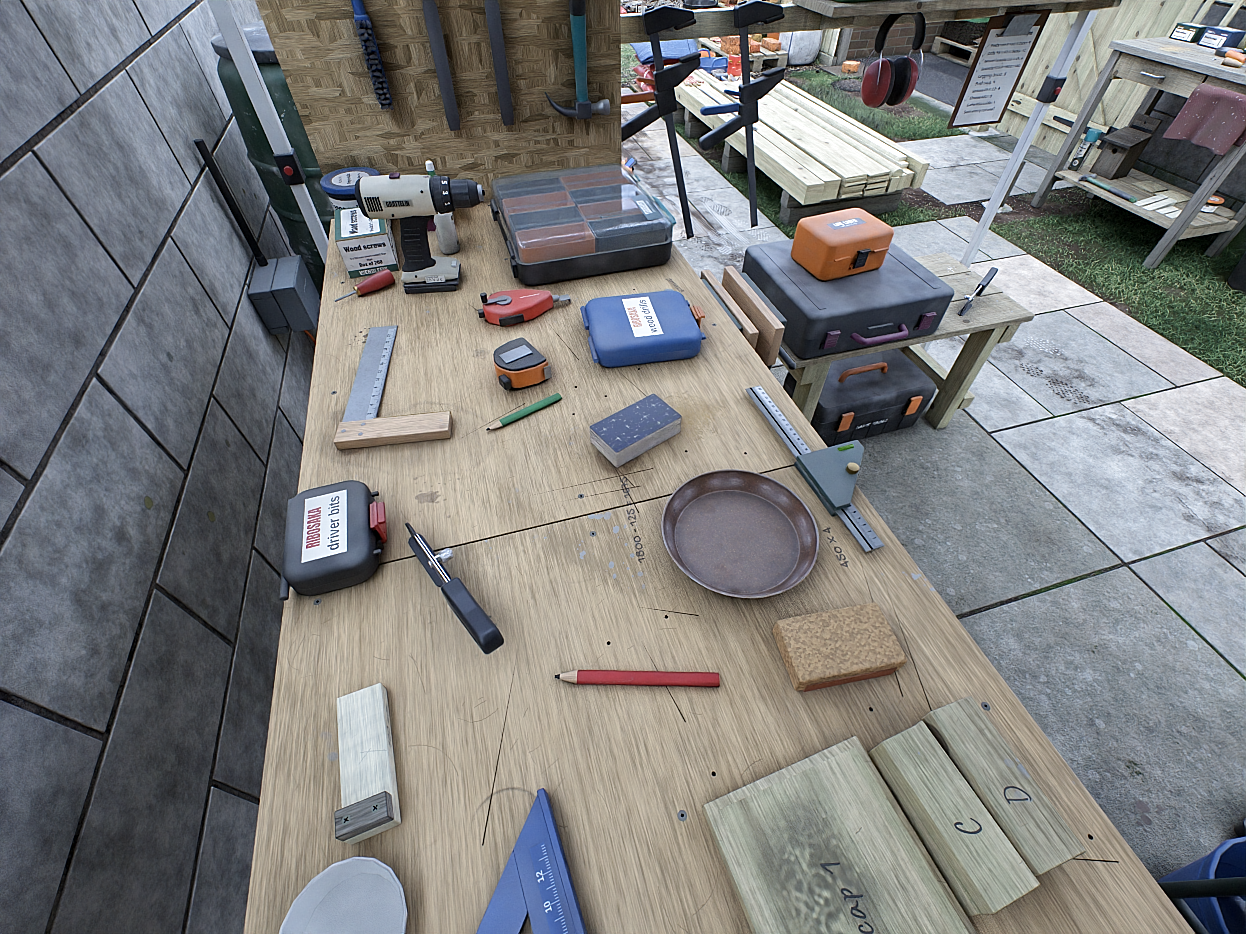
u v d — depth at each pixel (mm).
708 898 425
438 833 453
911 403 1858
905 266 1589
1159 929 413
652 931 412
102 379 806
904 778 446
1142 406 2084
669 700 524
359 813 433
